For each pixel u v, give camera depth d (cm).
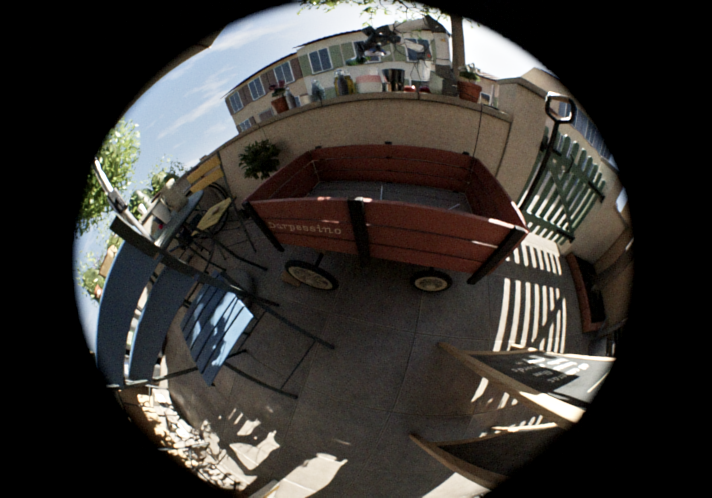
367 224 42.4
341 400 54.0
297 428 43.4
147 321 10.9
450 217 30.9
